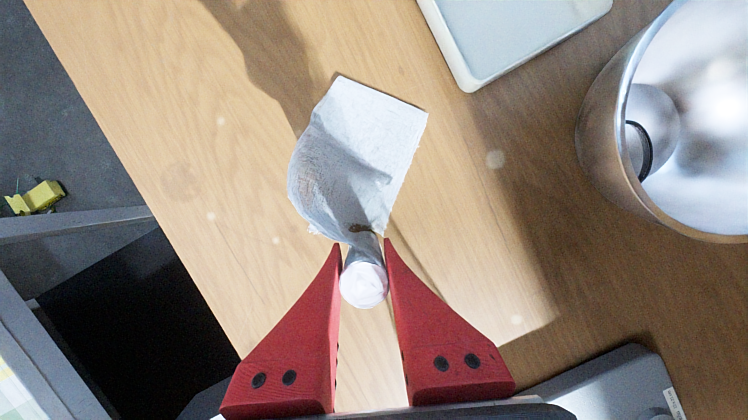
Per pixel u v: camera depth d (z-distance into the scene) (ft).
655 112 0.622
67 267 3.663
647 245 0.688
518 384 0.732
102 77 0.638
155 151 0.658
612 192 0.520
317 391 0.234
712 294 0.703
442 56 0.634
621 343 0.719
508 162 0.663
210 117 0.649
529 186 0.670
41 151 3.482
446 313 0.295
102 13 0.621
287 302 0.704
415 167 0.664
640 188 0.454
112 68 0.635
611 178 0.497
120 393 3.060
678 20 0.509
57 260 3.651
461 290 0.701
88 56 0.632
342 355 0.721
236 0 0.619
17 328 1.116
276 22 0.624
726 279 0.699
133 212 1.934
